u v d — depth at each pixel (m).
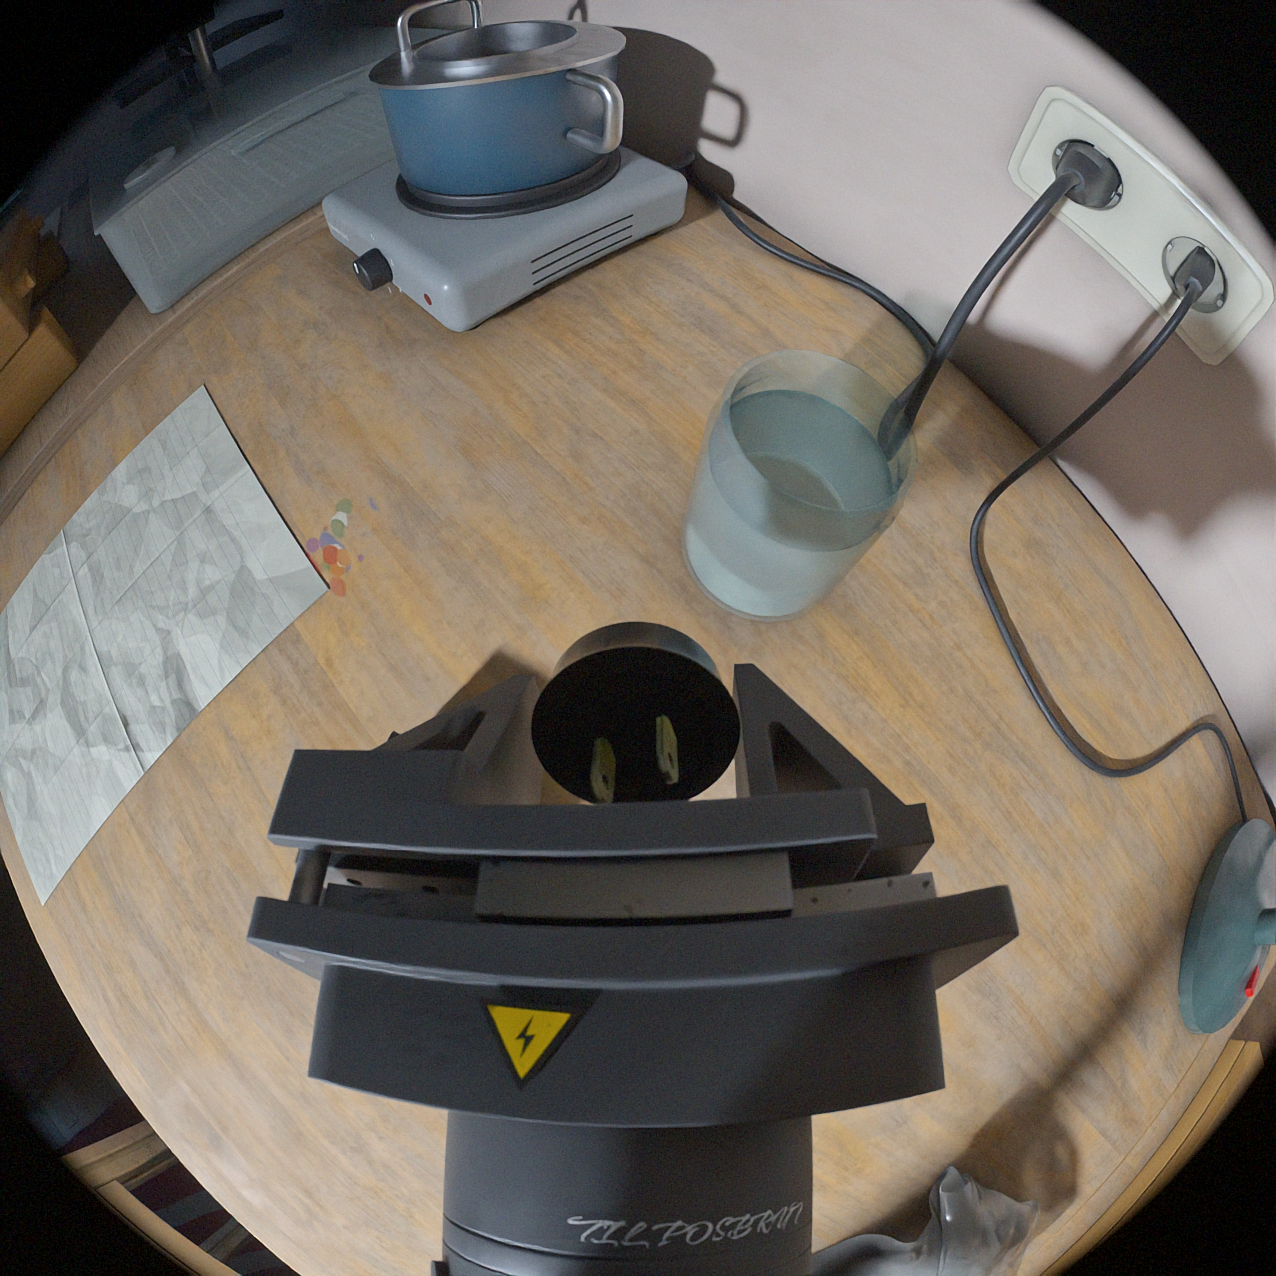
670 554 0.292
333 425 0.309
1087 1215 0.167
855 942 0.063
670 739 0.113
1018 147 0.178
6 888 0.869
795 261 0.355
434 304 0.297
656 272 0.350
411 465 0.302
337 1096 0.210
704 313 0.340
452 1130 0.064
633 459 0.306
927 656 0.282
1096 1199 0.172
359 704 0.266
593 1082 0.058
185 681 0.264
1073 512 0.314
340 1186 0.192
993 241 0.251
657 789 0.125
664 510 0.299
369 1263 0.173
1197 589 0.271
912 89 0.202
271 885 0.240
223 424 0.309
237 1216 0.170
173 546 0.285
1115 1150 0.187
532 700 0.130
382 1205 0.191
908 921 0.063
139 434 0.310
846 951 0.062
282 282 0.349
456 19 0.349
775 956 0.063
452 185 0.271
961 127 0.203
